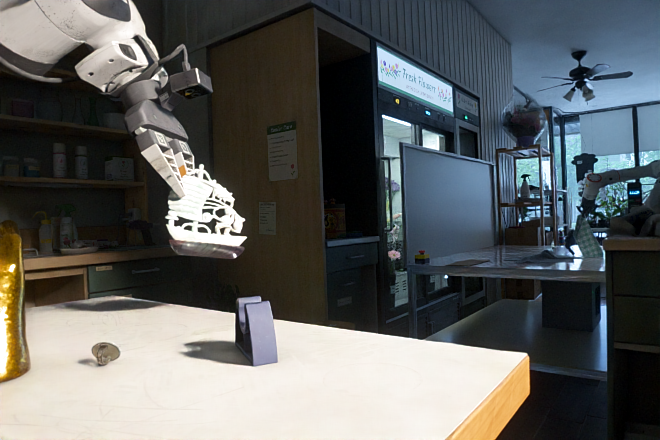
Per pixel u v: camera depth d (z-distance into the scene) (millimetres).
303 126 2323
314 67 2268
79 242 2044
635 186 1646
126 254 2067
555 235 4767
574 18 4449
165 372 392
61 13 524
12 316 393
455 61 3757
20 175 2314
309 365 399
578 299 2864
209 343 485
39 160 2390
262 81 2492
